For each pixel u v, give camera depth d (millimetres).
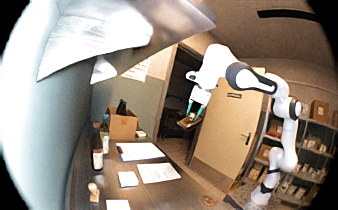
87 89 674
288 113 286
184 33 152
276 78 297
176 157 2342
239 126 1379
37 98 94
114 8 98
